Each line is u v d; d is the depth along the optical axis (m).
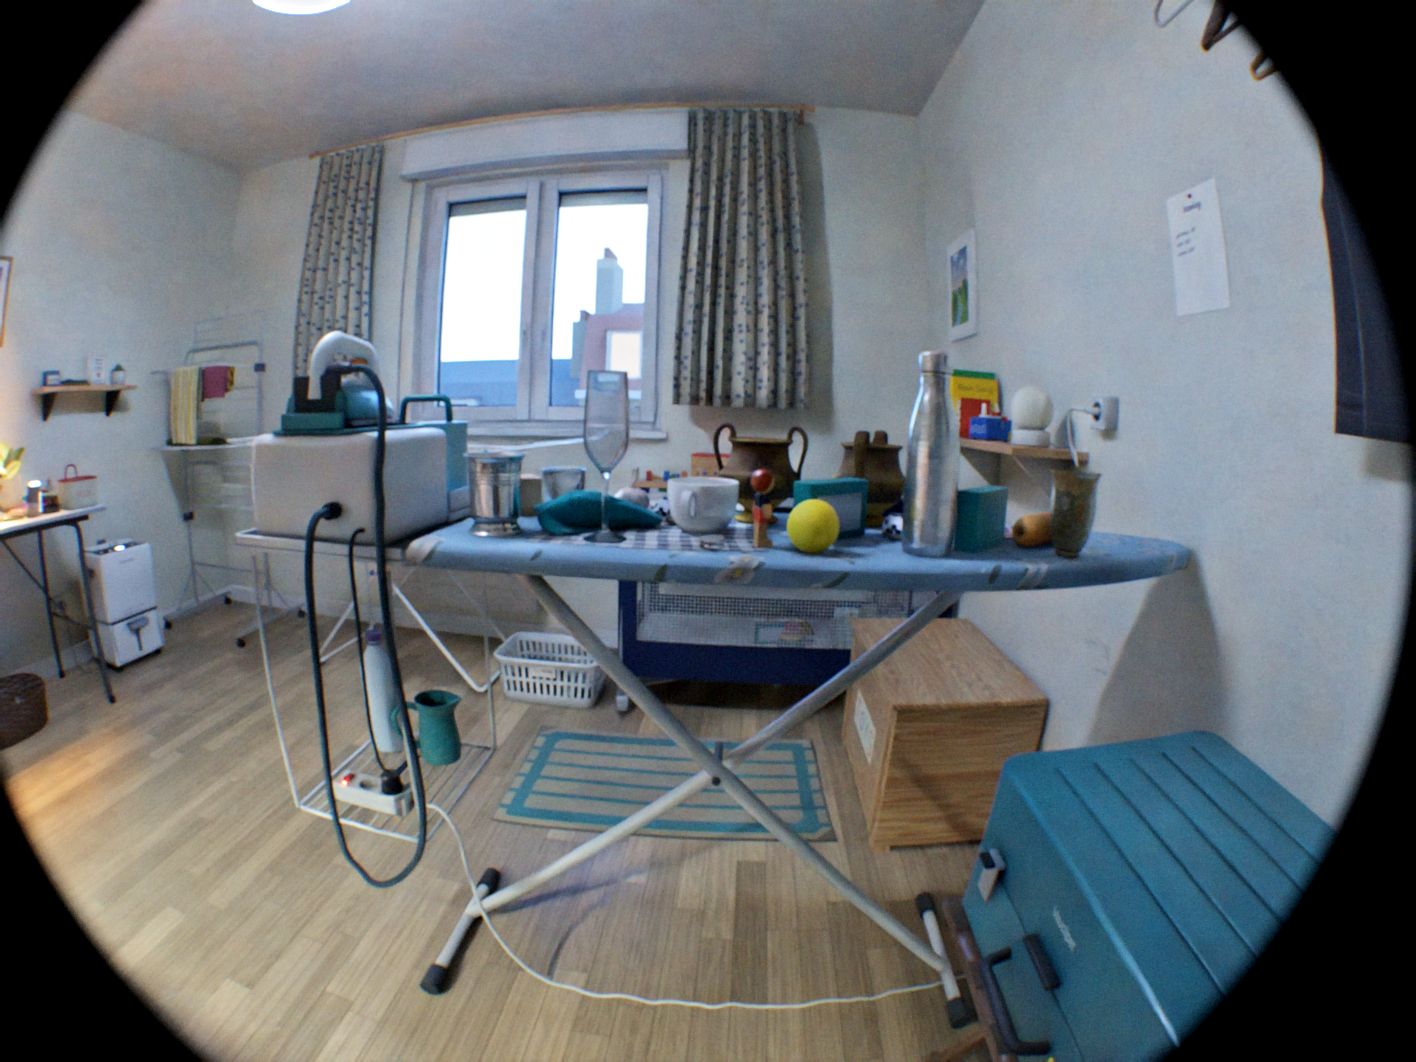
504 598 2.929
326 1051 0.702
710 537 0.833
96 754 1.375
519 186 2.819
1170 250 0.895
